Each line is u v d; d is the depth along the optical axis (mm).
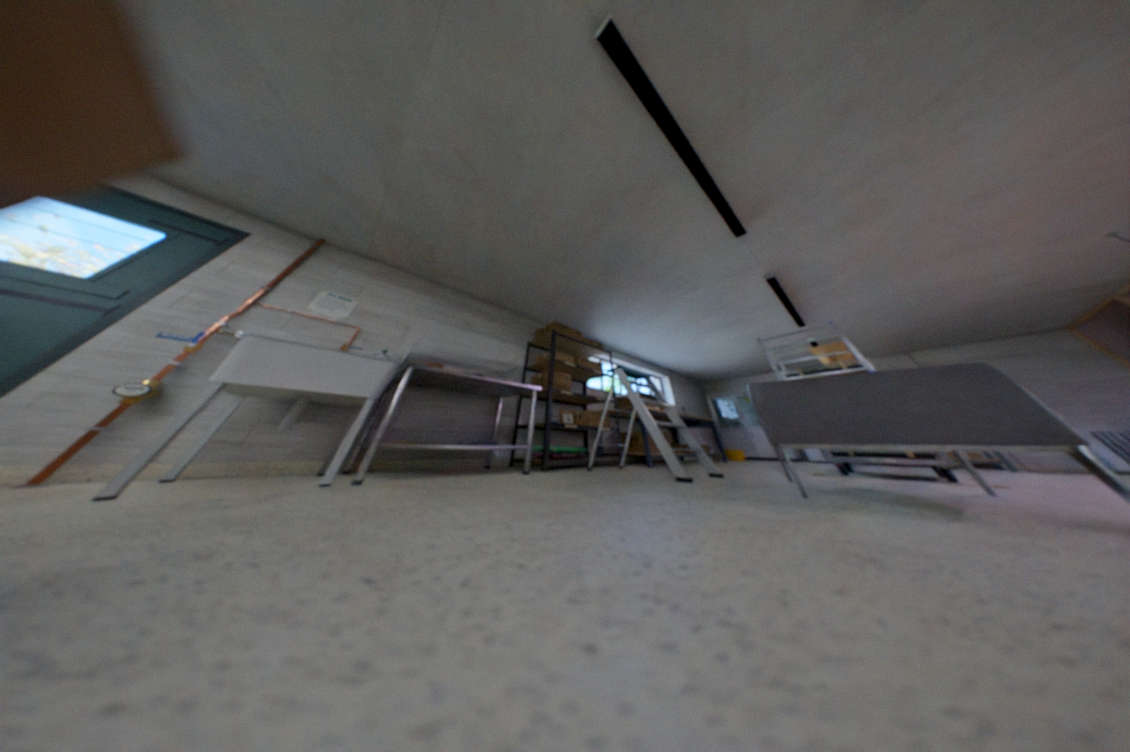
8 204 74
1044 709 178
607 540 484
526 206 1635
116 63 76
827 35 940
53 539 438
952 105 1122
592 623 256
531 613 269
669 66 1024
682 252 1995
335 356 1185
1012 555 450
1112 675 207
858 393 1012
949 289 2380
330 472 1021
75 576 323
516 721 164
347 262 1994
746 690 188
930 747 154
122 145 89
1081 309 2662
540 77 1061
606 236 1857
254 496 802
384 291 2076
